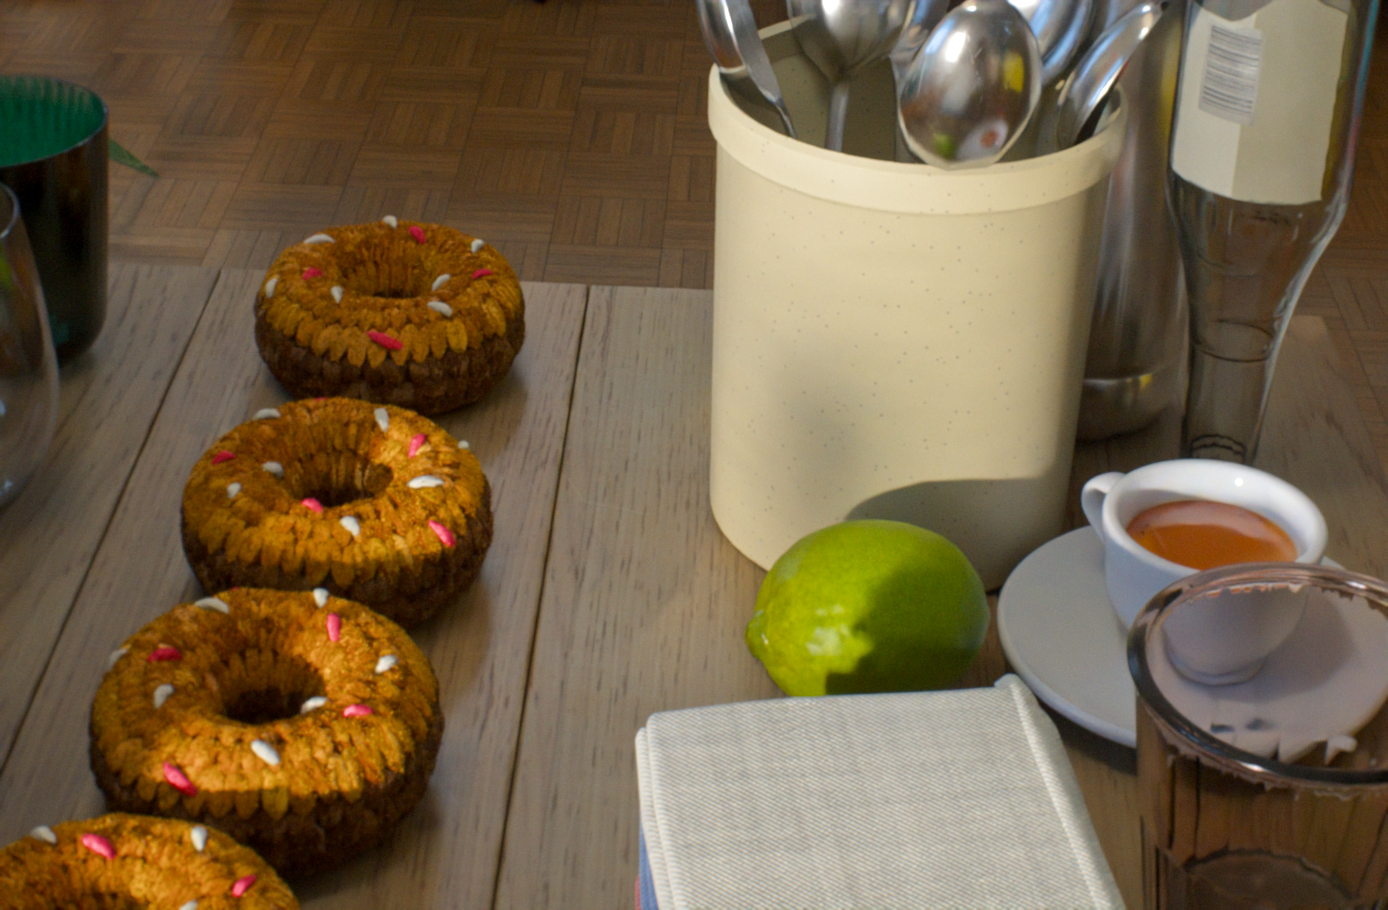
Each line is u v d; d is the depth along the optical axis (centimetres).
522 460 81.8
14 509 77.3
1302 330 93.0
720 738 56.5
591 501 79.8
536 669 71.4
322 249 85.9
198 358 86.7
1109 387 83.1
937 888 52.2
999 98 66.4
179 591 73.8
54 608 72.6
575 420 84.3
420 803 65.6
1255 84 72.4
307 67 302.6
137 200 266.7
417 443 74.4
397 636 66.1
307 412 75.6
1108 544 70.2
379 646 65.1
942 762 56.1
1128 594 69.8
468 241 87.0
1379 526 80.7
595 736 68.7
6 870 56.0
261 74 300.0
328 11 319.9
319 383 82.2
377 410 75.8
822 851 53.1
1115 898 52.1
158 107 289.5
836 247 70.0
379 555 70.2
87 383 84.7
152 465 80.2
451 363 82.3
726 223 73.5
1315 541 69.7
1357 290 262.3
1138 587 69.3
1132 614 70.0
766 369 73.3
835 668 67.2
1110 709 69.5
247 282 92.1
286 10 319.6
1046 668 70.8
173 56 303.8
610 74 305.3
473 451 82.1
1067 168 69.7
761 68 75.2
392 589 70.5
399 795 62.8
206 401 84.1
